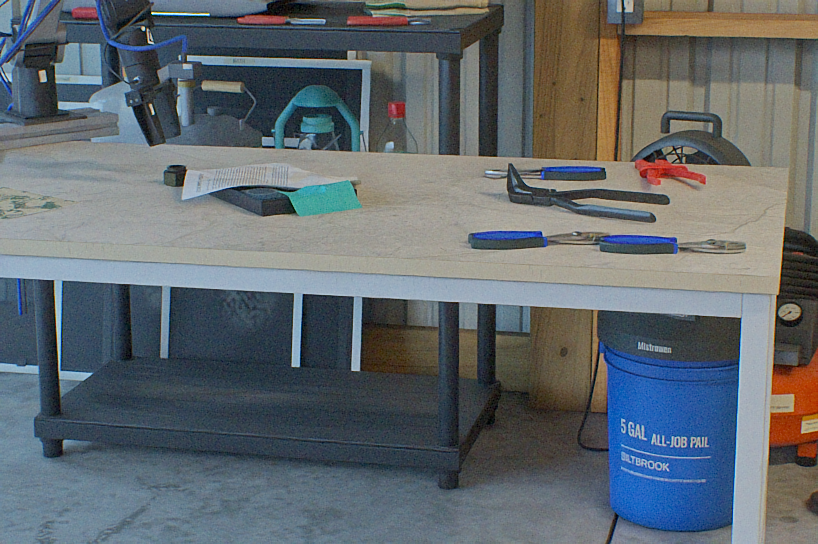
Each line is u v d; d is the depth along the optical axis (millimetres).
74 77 4274
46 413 3757
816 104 3905
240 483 3631
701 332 3252
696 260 2419
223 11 3531
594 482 3630
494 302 2436
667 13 3880
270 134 4143
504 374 4179
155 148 3238
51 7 3188
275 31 3433
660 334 3264
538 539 3347
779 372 3637
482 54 3774
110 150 3221
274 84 4134
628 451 3388
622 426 3389
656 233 2574
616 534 3369
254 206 2701
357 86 4092
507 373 4177
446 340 3515
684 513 3367
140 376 4026
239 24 3449
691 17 3803
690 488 3352
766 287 2341
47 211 2730
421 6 3610
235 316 4175
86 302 4277
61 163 3103
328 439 3619
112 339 4269
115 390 3930
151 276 2537
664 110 3988
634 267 2383
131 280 2545
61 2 3188
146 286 4239
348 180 2766
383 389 3928
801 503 3517
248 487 3609
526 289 2422
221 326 4184
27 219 2677
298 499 3545
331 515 3464
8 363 4428
